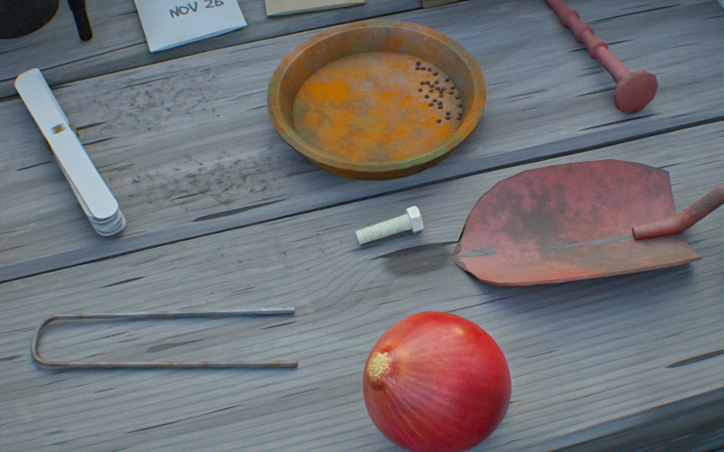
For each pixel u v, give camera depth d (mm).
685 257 605
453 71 715
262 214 661
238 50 752
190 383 582
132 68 756
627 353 584
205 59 748
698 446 640
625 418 558
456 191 661
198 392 579
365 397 518
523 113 702
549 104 706
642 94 686
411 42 731
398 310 607
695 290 605
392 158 675
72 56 759
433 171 674
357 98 710
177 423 568
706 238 629
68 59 757
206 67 743
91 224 658
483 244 634
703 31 747
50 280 632
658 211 640
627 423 559
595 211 641
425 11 772
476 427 506
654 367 577
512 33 751
